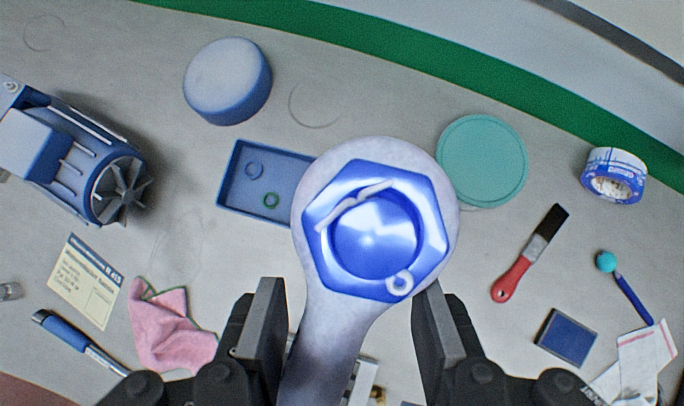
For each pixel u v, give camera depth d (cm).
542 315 49.2
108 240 47.4
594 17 28.7
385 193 8.2
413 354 47.8
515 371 48.1
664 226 51.6
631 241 51.0
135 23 51.9
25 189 47.5
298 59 51.9
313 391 9.2
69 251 46.7
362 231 7.4
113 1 52.3
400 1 38.1
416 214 8.3
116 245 47.4
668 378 48.7
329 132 50.8
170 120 50.0
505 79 46.4
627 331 49.4
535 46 37.2
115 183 38.8
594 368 48.5
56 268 46.3
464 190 42.1
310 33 51.4
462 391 7.1
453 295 11.2
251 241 48.6
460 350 8.4
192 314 47.0
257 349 7.9
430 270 8.4
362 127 51.1
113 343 45.6
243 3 46.8
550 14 31.2
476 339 9.4
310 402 9.1
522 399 7.5
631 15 24.2
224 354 8.1
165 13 52.3
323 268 8.2
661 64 29.7
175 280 47.4
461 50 43.8
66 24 51.4
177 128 49.9
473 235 50.0
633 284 50.3
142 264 47.4
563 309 49.4
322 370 9.3
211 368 6.8
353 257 7.4
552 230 49.3
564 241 50.5
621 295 50.0
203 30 52.0
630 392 47.7
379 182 8.1
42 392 124.0
